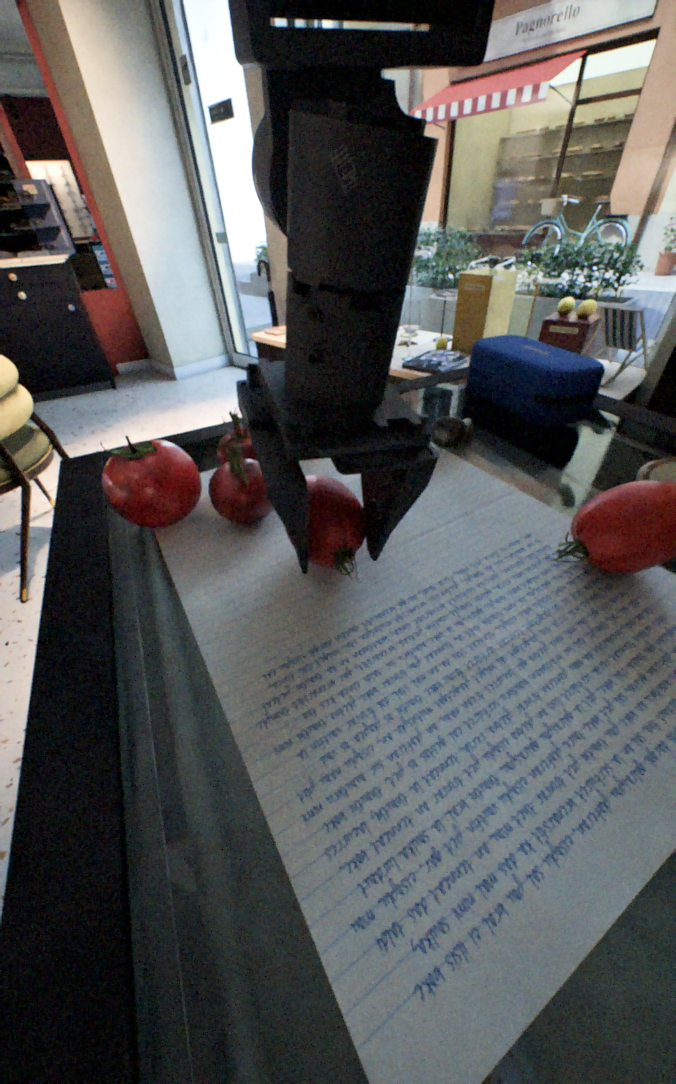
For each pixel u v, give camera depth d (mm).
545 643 232
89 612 268
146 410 2941
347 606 261
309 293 176
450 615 251
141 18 2371
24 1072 123
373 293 174
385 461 209
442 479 375
